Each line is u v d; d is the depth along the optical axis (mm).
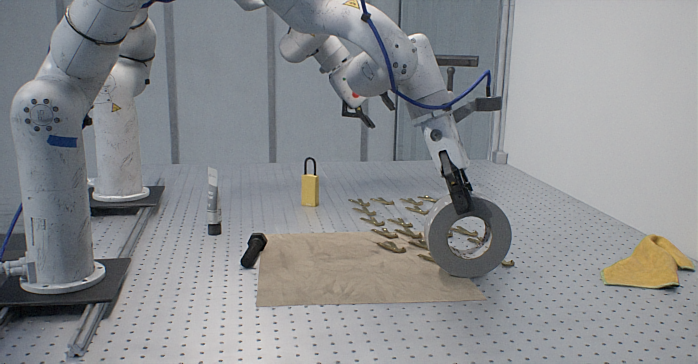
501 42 2074
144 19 1445
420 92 1085
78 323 897
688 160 1269
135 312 982
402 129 4237
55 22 3812
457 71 3202
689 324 977
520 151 2030
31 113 916
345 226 1424
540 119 1892
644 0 1394
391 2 4154
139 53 1526
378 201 1623
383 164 2088
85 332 871
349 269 1168
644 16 1396
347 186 1786
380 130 4338
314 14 994
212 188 1326
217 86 4072
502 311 1011
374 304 1024
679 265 1209
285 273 1143
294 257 1223
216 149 4162
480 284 1115
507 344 905
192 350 871
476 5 2903
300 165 2047
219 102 4097
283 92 4157
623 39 1477
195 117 4091
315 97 4203
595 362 862
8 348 862
